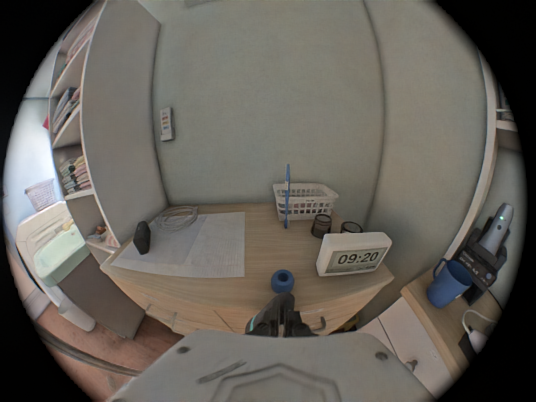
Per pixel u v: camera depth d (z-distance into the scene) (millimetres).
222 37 277
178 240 333
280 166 528
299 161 520
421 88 171
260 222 430
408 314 120
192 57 309
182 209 523
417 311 99
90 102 110
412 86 204
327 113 434
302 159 516
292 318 73
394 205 446
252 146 493
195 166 516
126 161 311
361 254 185
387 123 411
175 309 216
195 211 502
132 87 240
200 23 221
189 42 268
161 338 482
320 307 197
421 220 295
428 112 188
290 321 71
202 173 530
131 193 346
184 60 310
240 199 584
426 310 83
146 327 513
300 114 441
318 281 214
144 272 208
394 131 384
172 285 197
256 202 592
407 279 313
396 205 433
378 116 417
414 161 314
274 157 512
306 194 580
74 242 366
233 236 361
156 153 474
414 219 330
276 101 420
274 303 100
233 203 585
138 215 379
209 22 225
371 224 611
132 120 298
